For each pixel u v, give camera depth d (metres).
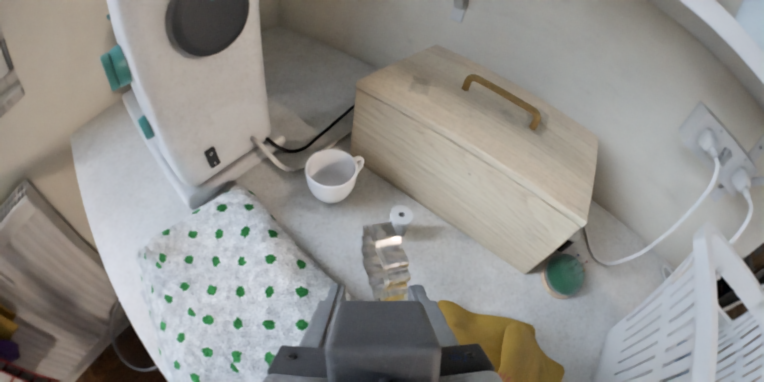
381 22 0.559
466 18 0.452
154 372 0.691
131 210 0.306
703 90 0.255
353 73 0.582
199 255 0.266
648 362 0.187
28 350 0.266
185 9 0.158
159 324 0.227
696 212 0.349
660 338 0.191
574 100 0.422
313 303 0.265
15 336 0.225
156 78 0.192
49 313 0.352
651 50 0.288
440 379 0.084
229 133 0.309
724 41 0.098
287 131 0.445
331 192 0.335
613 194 0.462
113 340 0.511
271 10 0.681
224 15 0.191
